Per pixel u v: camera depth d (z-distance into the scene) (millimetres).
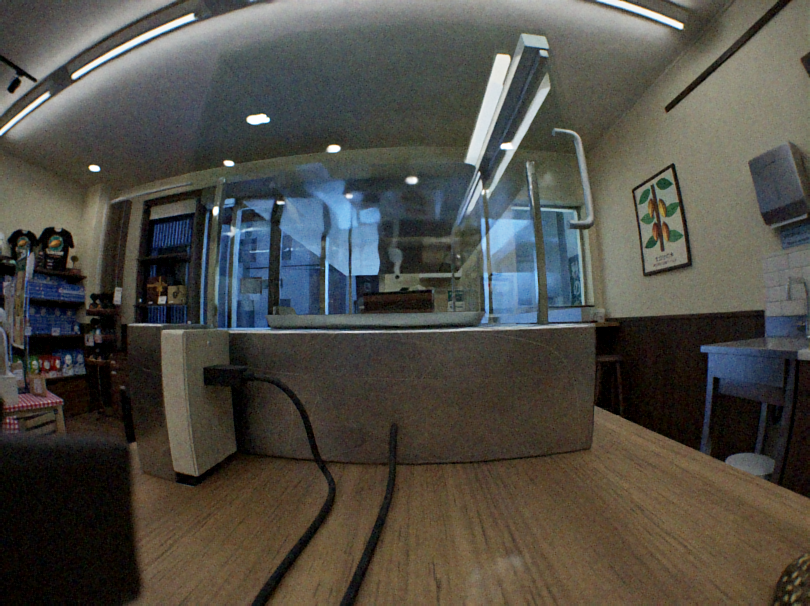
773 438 933
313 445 242
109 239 2859
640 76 1668
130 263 3061
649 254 2119
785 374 646
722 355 948
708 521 126
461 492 233
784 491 113
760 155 914
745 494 134
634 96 1906
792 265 885
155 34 1130
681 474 194
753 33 718
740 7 712
